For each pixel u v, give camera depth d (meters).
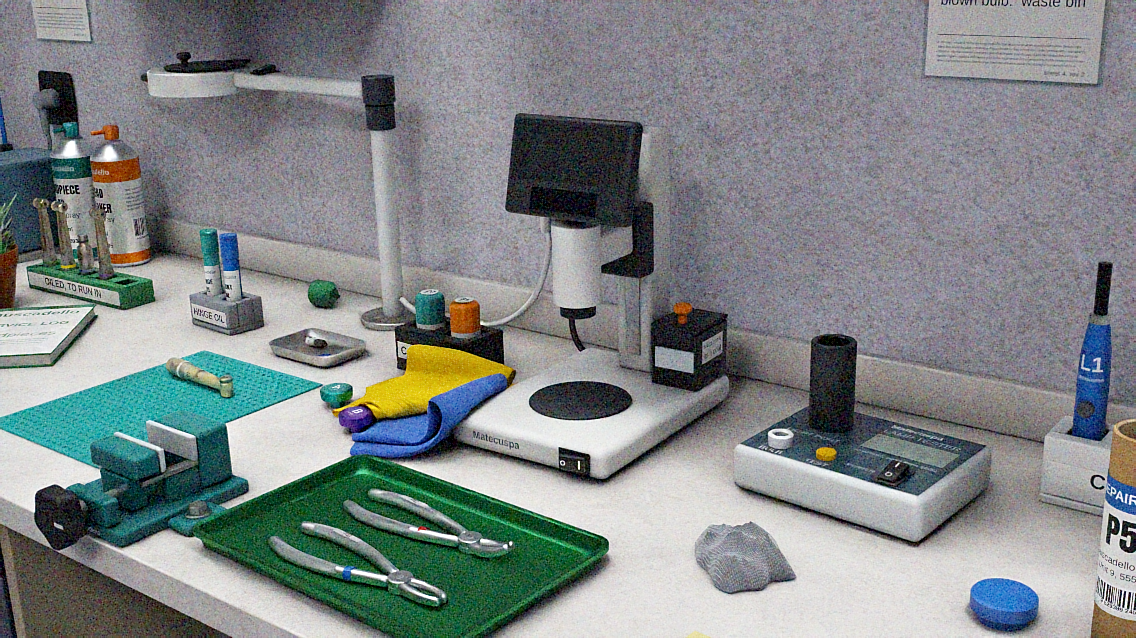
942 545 0.958
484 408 1.166
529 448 1.107
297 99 1.660
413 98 1.530
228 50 1.721
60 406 1.282
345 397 1.256
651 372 1.247
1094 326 0.981
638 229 1.169
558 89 1.391
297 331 1.456
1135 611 0.793
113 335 1.512
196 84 1.577
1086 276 1.092
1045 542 0.959
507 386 1.271
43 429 1.223
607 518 1.016
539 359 1.389
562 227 1.114
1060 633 0.838
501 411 1.158
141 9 1.817
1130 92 1.033
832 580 0.912
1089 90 1.052
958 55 1.107
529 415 1.146
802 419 1.094
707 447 1.147
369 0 1.534
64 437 1.202
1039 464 1.093
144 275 1.773
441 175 1.534
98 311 1.610
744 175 1.274
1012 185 1.111
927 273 1.180
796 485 1.012
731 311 1.325
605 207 1.081
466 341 1.304
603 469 1.068
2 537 1.240
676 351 1.192
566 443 1.086
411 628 0.832
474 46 1.450
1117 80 1.036
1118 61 1.032
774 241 1.272
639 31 1.308
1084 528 0.979
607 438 1.091
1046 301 1.118
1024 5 1.062
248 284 1.714
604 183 1.081
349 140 1.618
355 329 1.510
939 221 1.160
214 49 1.738
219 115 1.768
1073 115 1.065
